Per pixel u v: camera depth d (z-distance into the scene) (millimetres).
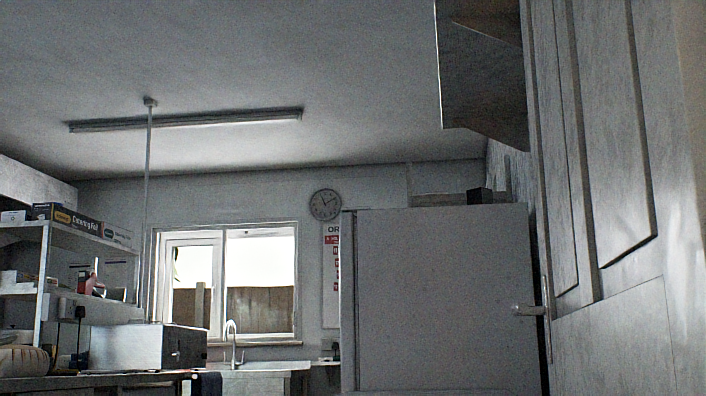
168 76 3759
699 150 463
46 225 3034
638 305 615
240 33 3286
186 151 5079
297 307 5316
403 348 2295
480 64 1903
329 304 5275
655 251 589
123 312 3607
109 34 3273
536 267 2432
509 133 2296
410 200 3056
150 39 3330
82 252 3758
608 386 755
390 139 4888
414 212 2394
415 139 4897
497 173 4123
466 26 1629
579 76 881
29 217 3154
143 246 3900
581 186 854
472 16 1633
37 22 3148
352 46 3441
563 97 952
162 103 4144
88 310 3264
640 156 599
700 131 465
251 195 5572
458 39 1753
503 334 2261
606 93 713
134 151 5058
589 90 795
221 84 3879
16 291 2982
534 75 1281
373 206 5413
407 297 2331
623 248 674
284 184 5555
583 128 869
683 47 480
